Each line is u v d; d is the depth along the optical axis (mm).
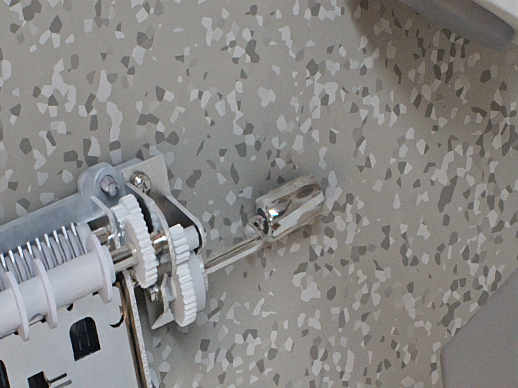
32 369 277
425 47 322
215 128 302
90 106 287
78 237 277
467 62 328
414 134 326
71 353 280
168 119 296
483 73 331
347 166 320
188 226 287
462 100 330
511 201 345
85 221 287
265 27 301
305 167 315
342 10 309
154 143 296
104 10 283
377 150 323
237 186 308
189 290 285
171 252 269
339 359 334
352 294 330
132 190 284
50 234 286
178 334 311
